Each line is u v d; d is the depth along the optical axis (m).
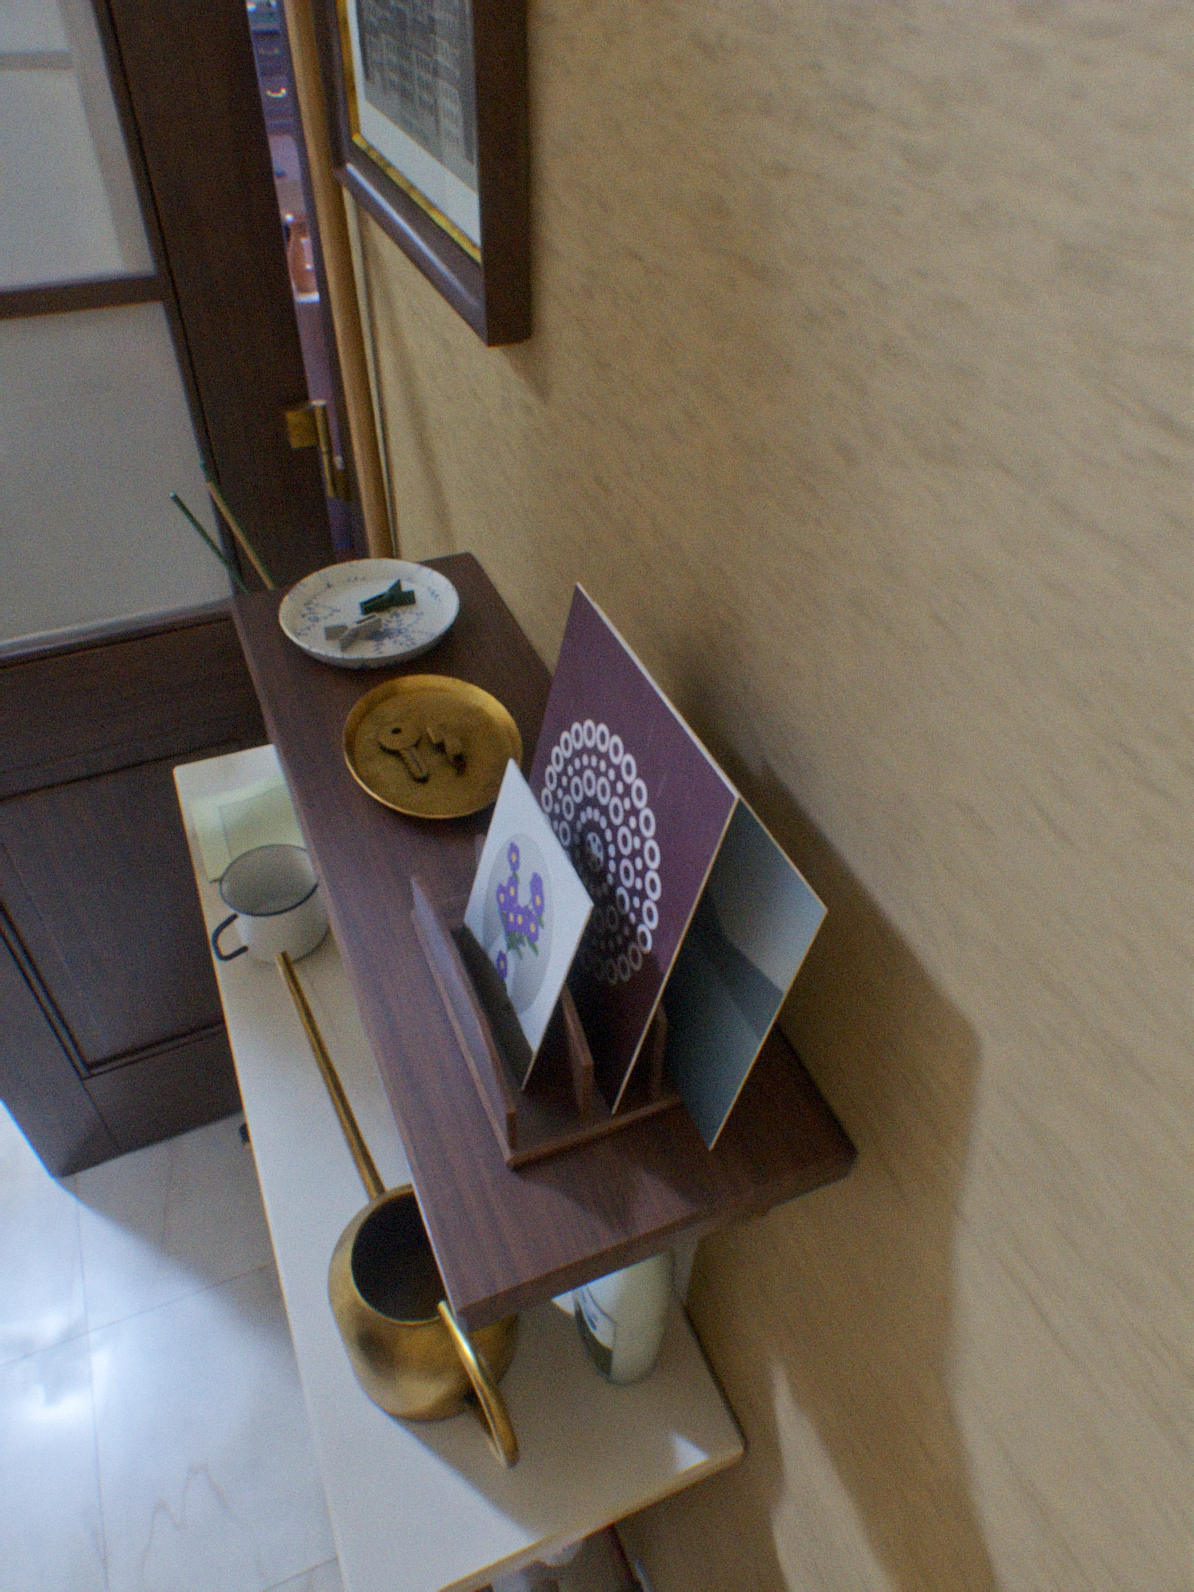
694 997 0.423
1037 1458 0.371
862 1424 0.508
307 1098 0.861
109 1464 1.427
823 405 0.331
